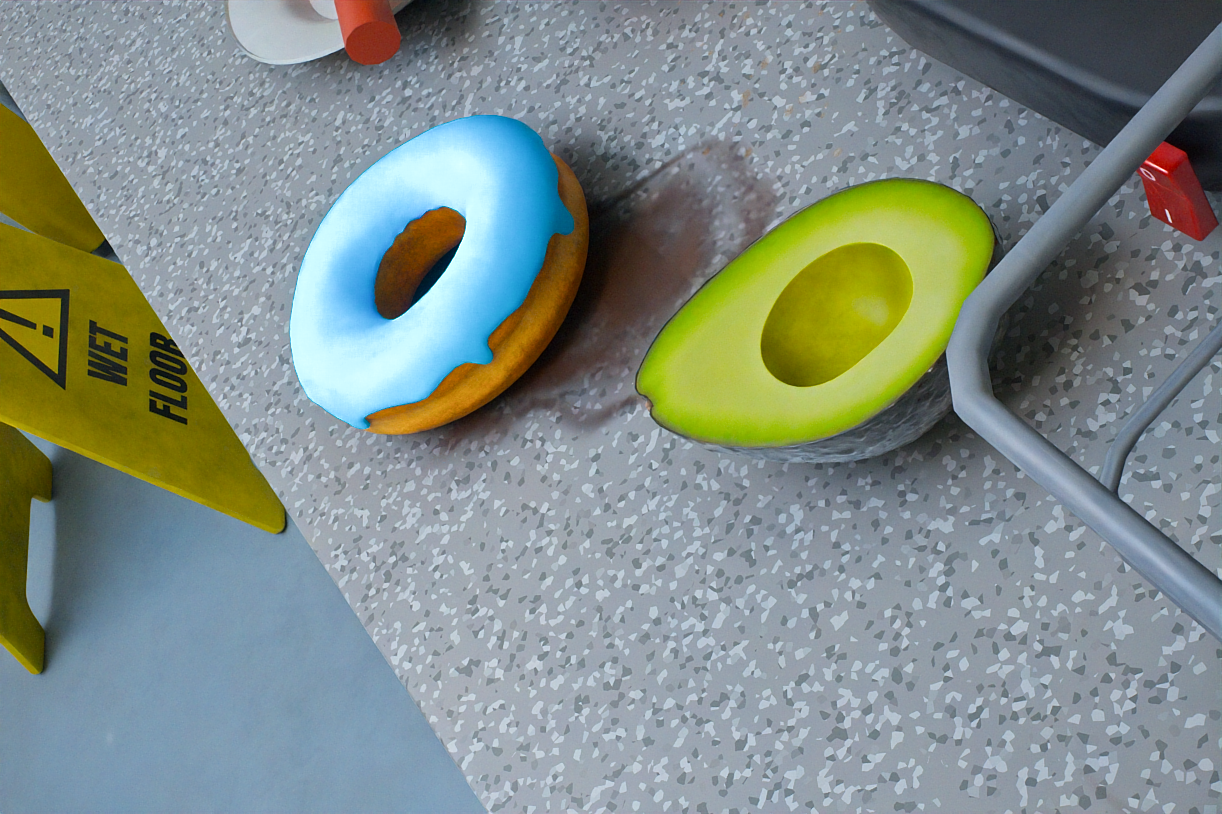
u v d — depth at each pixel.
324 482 0.604
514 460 0.560
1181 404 0.445
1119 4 0.456
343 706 1.915
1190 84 0.323
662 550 0.513
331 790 1.870
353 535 0.585
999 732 0.432
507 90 0.645
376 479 0.591
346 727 1.899
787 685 0.470
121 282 2.142
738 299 0.492
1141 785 0.407
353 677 1.926
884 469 0.484
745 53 0.586
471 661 0.533
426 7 0.695
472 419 0.578
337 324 0.585
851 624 0.468
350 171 0.674
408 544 0.569
